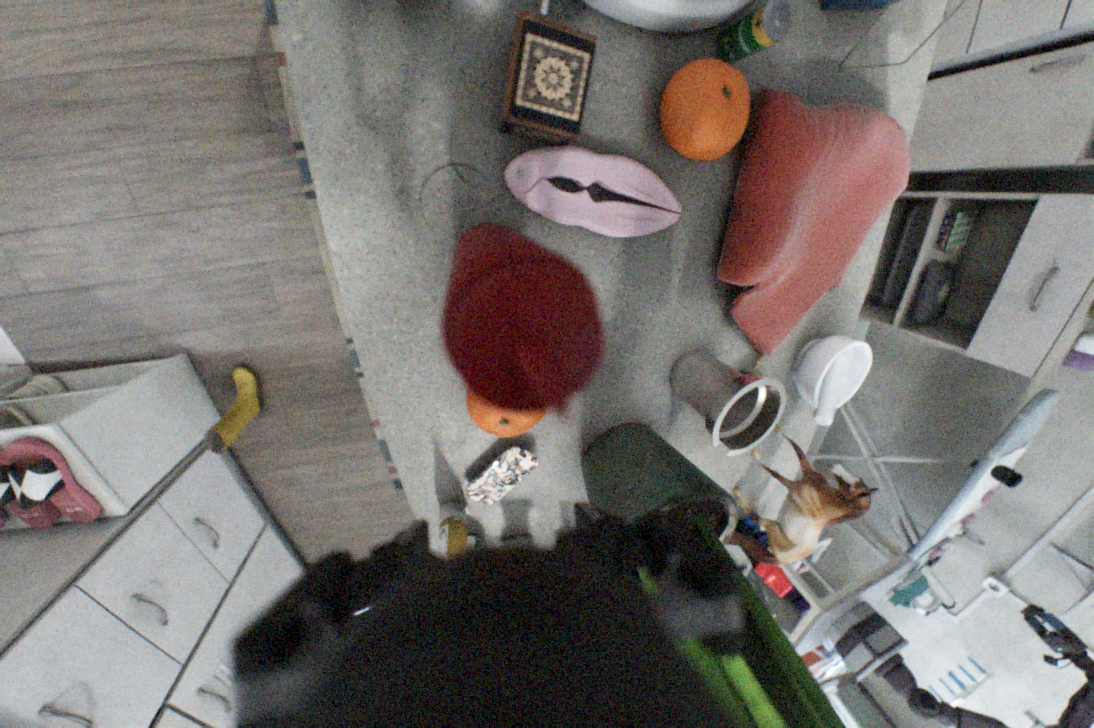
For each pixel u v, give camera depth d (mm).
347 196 209
